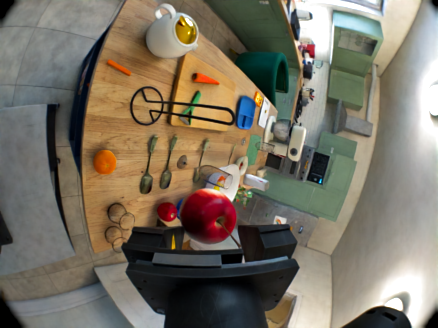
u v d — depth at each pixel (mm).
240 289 68
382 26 822
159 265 73
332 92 2308
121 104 351
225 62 653
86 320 556
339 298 1248
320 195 2283
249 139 1124
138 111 402
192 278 67
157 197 554
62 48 499
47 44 378
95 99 286
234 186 918
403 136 1116
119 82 324
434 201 394
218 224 193
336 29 1243
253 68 1560
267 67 1478
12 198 111
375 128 2113
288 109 2551
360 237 1669
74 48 580
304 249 2785
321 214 2255
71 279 788
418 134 772
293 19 1281
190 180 696
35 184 173
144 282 68
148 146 468
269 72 1475
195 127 597
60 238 231
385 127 1715
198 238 178
